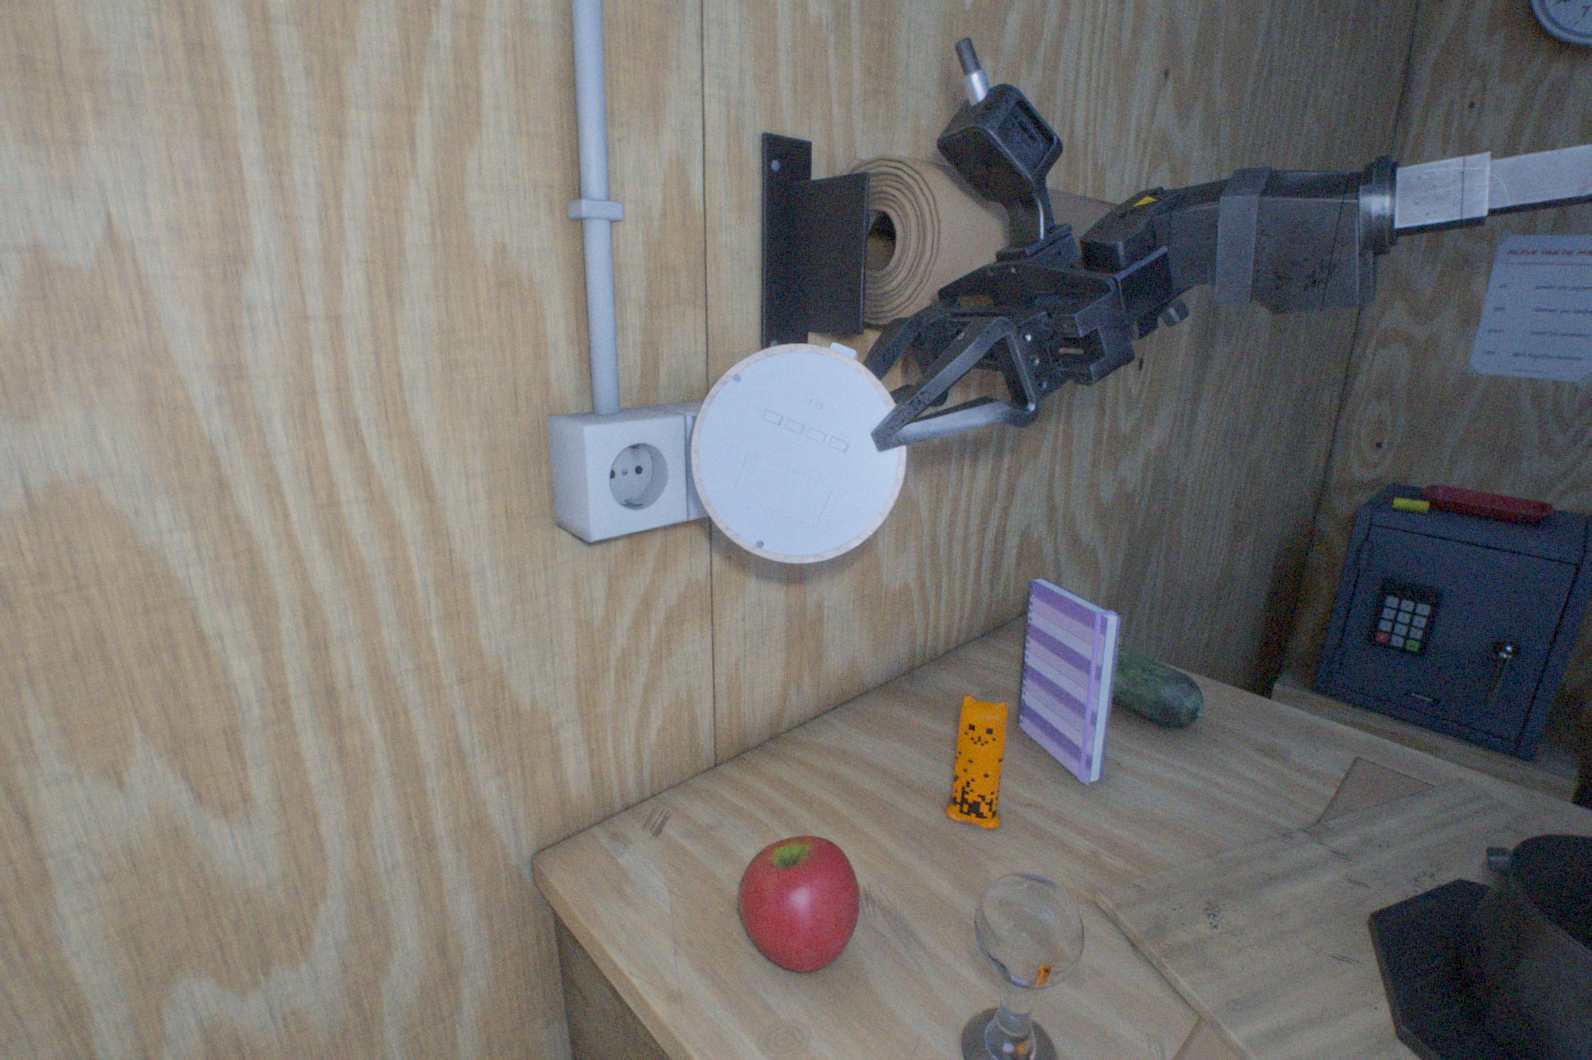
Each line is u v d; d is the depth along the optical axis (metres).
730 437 0.379
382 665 0.409
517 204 0.401
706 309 0.501
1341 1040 0.362
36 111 0.269
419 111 0.359
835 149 0.542
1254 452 1.405
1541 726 1.319
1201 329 1.088
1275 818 0.543
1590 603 1.532
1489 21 1.470
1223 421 1.244
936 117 0.606
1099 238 0.379
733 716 0.607
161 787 0.349
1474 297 1.584
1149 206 0.388
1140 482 1.060
